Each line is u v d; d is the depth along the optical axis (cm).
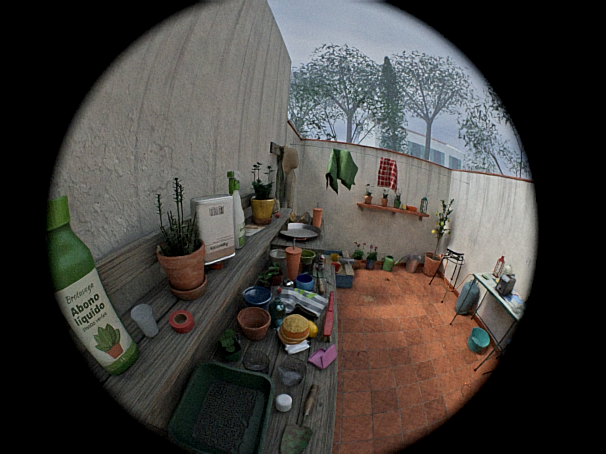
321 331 68.4
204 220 38.6
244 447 19.3
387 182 197.7
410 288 231.8
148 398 9.9
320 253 130.8
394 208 264.1
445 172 235.1
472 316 134.6
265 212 82.9
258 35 55.4
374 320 178.1
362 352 136.5
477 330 104.8
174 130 34.9
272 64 88.1
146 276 32.2
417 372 97.5
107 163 18.3
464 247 194.7
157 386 12.5
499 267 108.1
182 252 31.5
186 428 19.0
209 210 39.0
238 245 58.0
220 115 53.9
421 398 69.3
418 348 125.0
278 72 104.2
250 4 33.1
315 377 47.3
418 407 62.0
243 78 60.4
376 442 44.8
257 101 82.5
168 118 31.2
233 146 69.6
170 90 27.5
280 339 60.8
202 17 19.8
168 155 35.6
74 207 12.5
